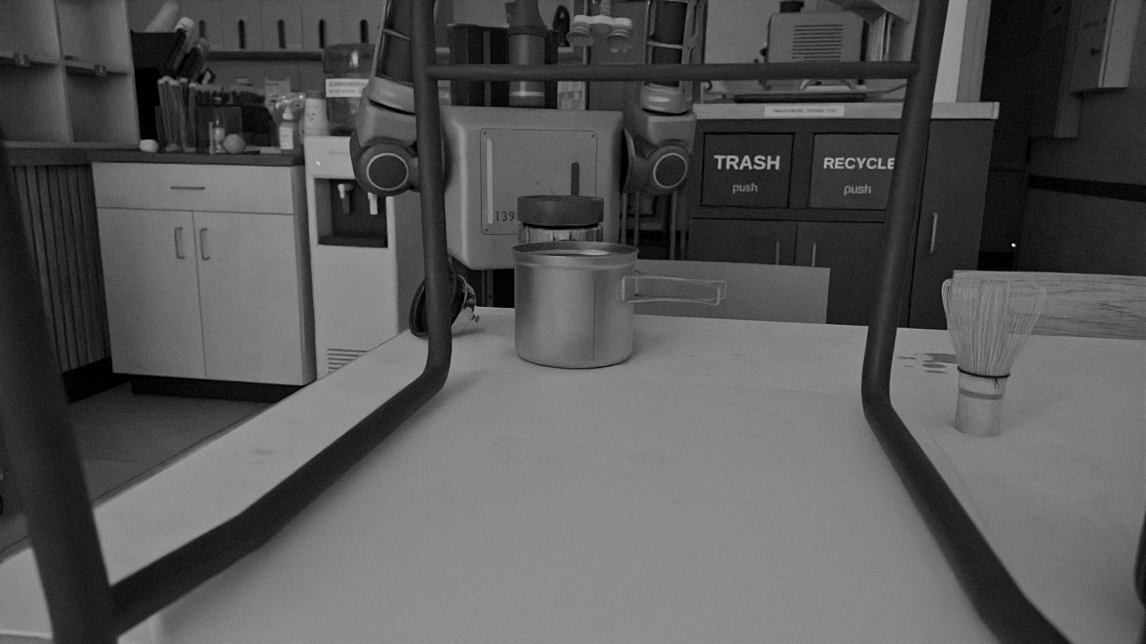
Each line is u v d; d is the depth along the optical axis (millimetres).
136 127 3095
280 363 2793
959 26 2444
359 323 2751
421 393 551
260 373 2815
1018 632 285
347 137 2639
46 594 269
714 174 2186
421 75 597
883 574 359
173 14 3587
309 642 304
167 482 472
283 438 543
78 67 2829
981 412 565
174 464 501
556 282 700
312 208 2705
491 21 6104
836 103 2087
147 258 2808
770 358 770
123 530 414
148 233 2788
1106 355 806
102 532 412
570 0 5967
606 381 642
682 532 392
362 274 2713
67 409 265
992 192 7267
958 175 2074
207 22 6092
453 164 1284
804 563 366
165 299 2826
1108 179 3843
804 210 2159
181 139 3056
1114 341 867
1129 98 3692
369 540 381
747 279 1104
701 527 398
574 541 381
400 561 362
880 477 465
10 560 384
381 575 350
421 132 599
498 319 924
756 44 5806
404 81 1197
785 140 2136
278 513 373
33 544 264
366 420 483
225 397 2940
